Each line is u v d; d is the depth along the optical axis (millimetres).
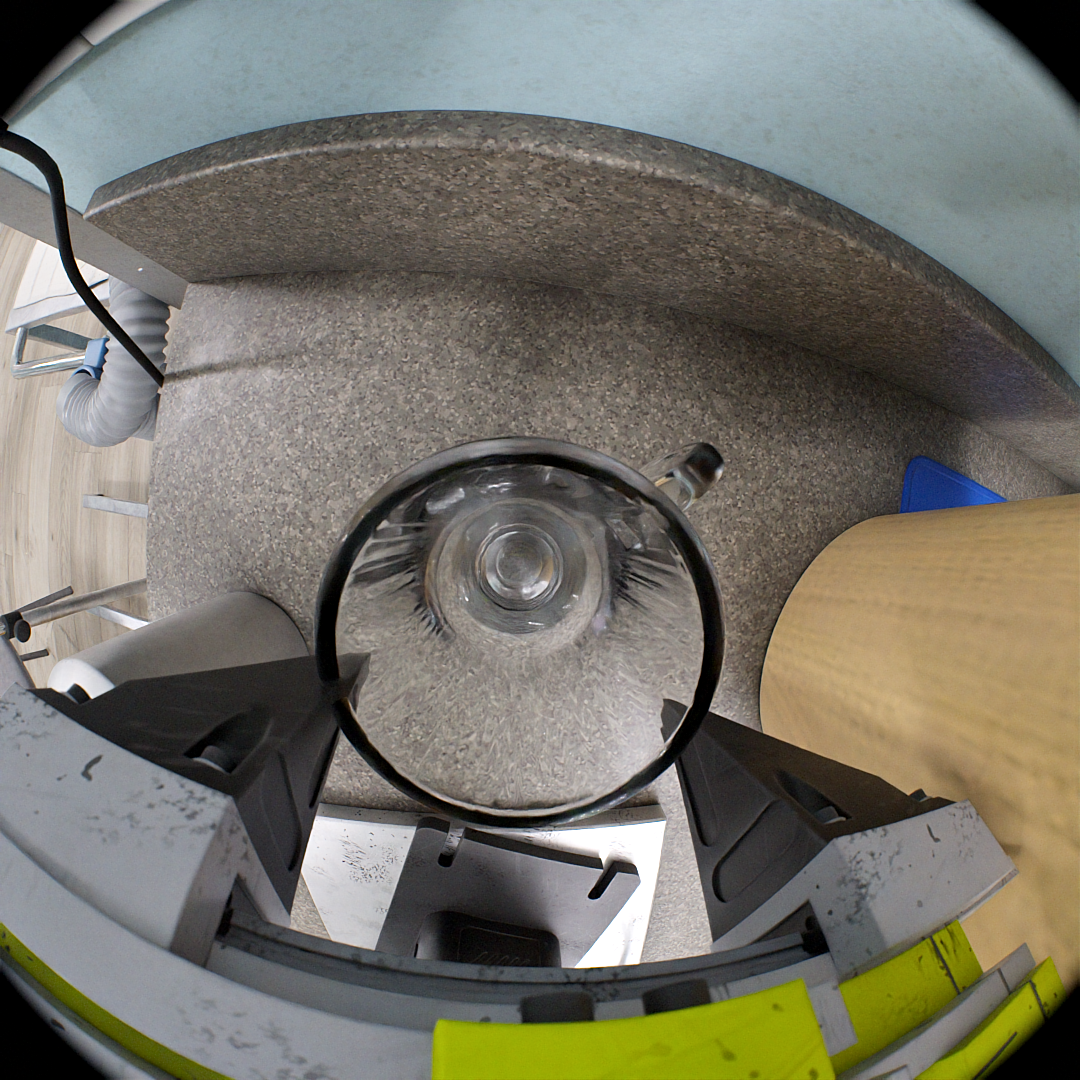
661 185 112
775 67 62
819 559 217
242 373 197
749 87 73
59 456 998
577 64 78
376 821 213
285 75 71
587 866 209
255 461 202
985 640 89
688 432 213
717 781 82
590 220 140
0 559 1001
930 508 225
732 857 69
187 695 56
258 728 58
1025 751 58
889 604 142
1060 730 50
